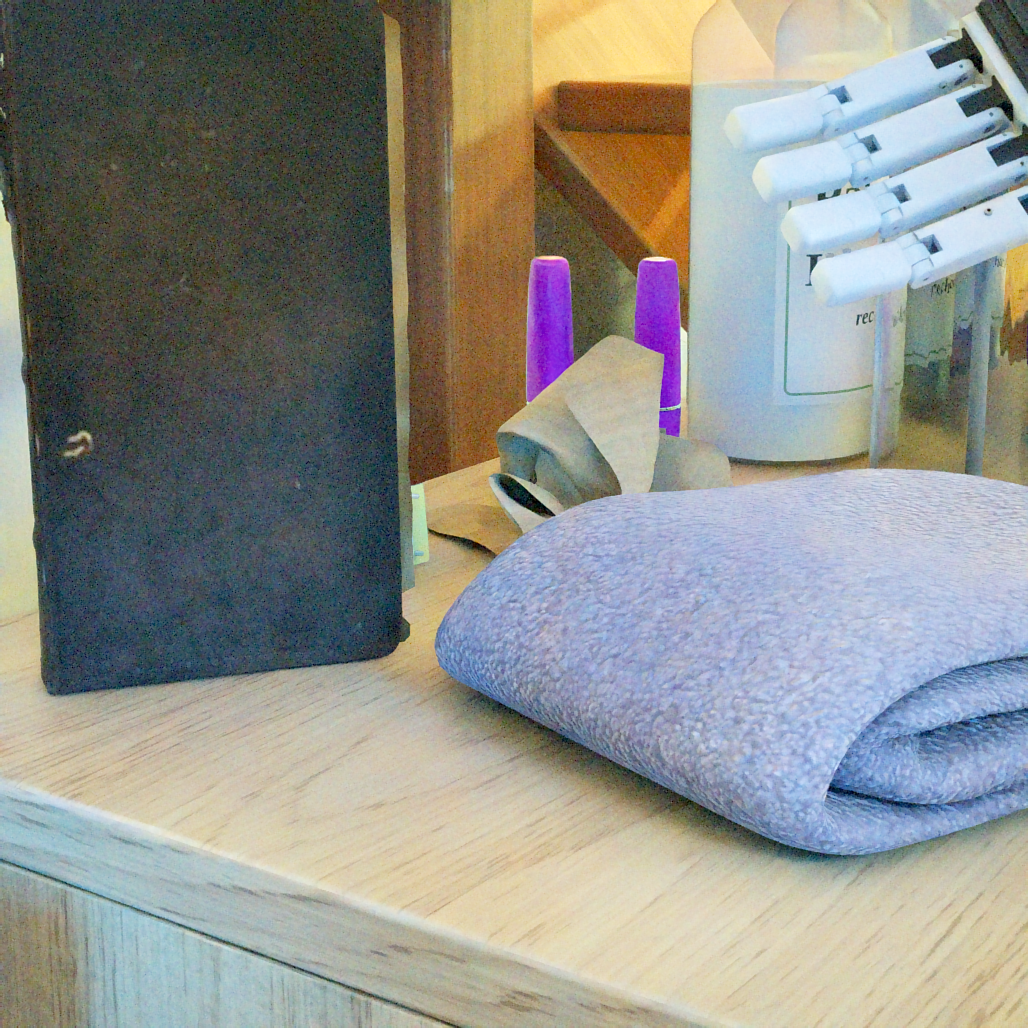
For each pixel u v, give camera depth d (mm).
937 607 480
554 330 812
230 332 564
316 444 580
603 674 503
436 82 1409
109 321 553
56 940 515
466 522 737
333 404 578
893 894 446
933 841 473
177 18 538
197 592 580
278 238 562
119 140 542
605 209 1666
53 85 533
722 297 828
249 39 546
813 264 812
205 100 546
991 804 476
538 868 460
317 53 552
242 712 561
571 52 1572
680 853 467
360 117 560
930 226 620
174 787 509
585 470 710
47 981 521
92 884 501
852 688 457
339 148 561
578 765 520
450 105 1410
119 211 546
